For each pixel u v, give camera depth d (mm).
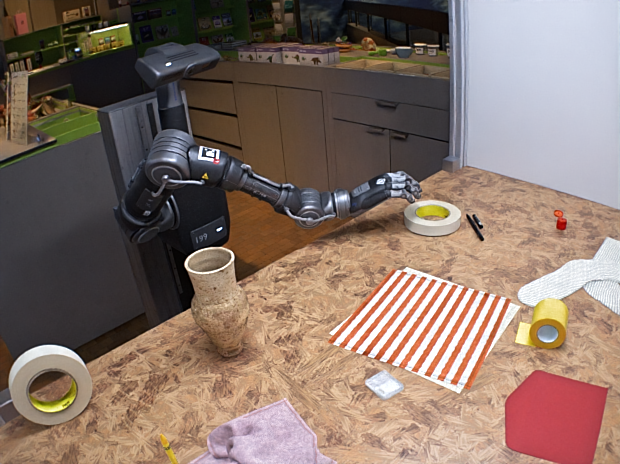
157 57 964
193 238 1167
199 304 695
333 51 2617
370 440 589
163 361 752
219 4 6474
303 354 749
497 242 994
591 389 600
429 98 2161
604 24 915
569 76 1043
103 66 5261
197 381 709
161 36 6010
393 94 2305
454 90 1274
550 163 1183
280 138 3091
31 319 1780
